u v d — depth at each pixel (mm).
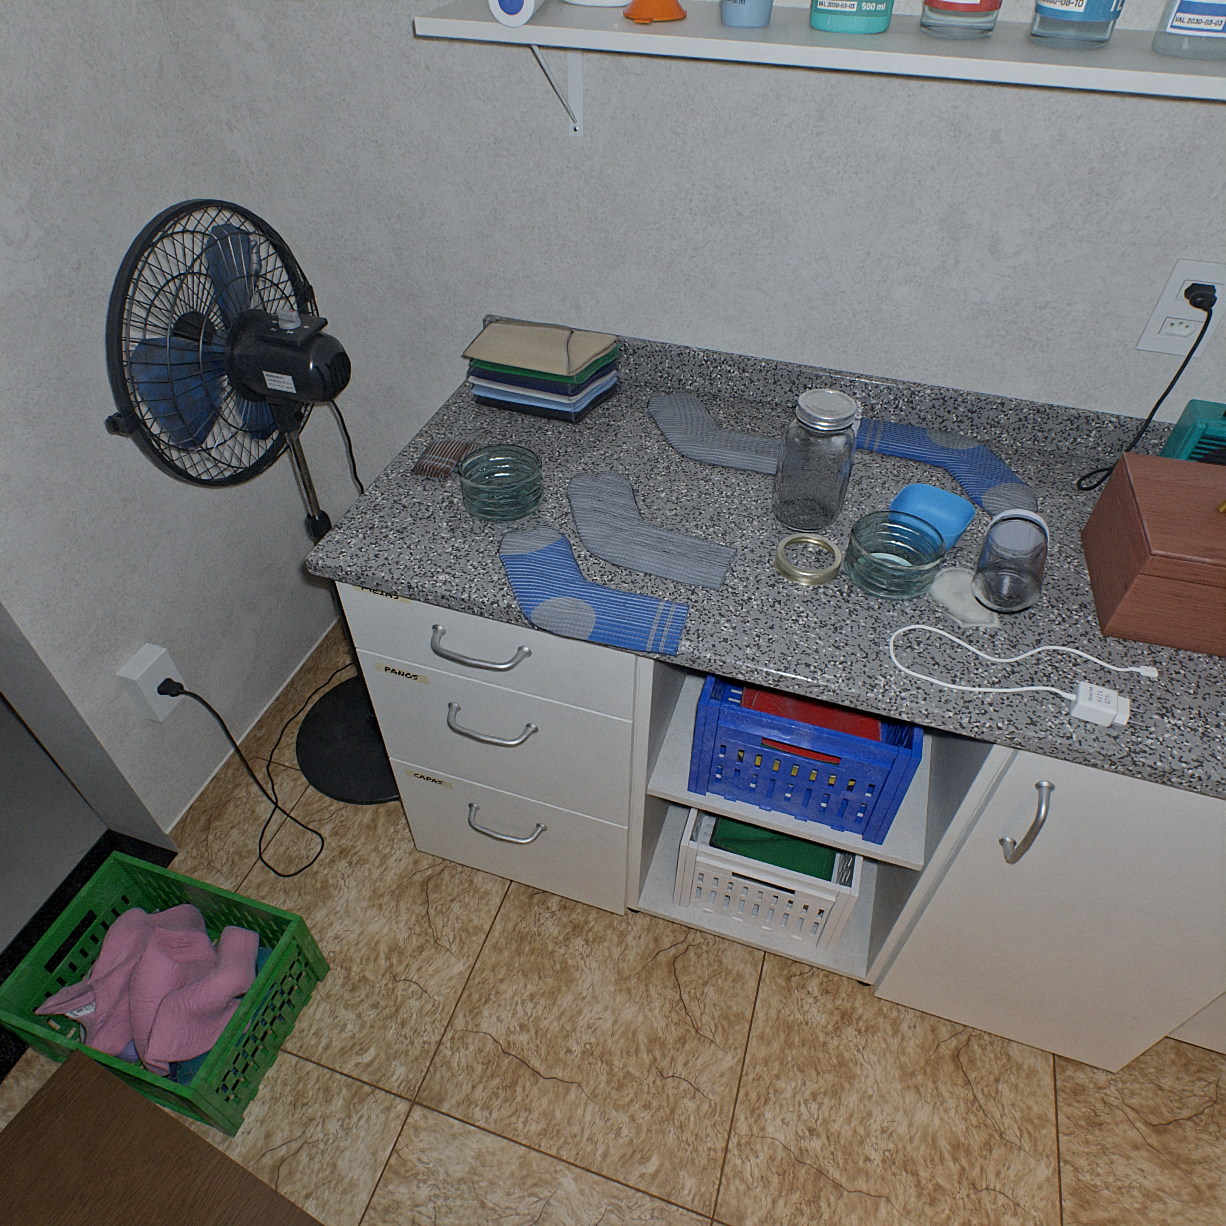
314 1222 956
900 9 1001
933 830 1210
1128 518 985
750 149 1154
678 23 953
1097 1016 1285
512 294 1420
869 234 1179
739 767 1235
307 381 1257
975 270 1167
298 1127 1411
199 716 1740
